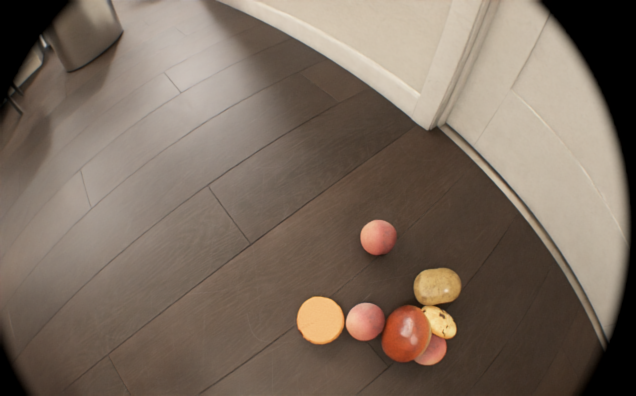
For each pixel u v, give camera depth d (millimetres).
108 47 962
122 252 592
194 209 632
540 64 370
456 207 632
